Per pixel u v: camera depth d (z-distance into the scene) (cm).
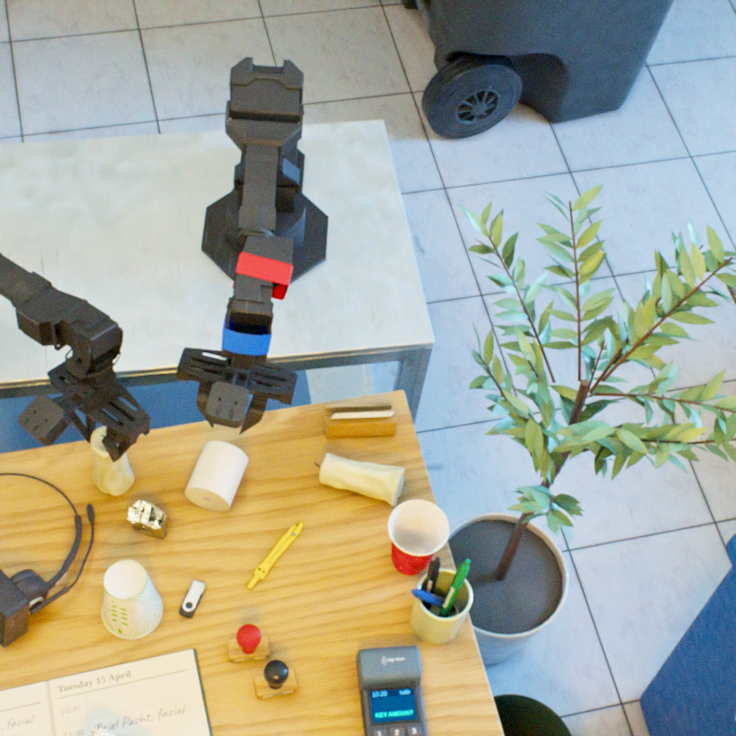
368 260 202.7
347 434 178.0
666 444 155.7
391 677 156.5
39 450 174.0
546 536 230.1
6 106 306.3
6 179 205.4
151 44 321.8
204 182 208.6
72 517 169.0
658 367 164.9
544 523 257.9
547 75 307.7
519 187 306.3
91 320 147.9
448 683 161.1
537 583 226.3
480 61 293.2
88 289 195.1
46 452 173.9
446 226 297.8
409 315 197.6
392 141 310.9
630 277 294.3
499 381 175.9
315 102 315.9
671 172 313.2
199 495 168.1
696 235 161.6
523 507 168.9
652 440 158.5
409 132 313.0
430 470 262.3
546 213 302.6
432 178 305.5
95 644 159.9
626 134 318.9
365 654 157.5
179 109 310.6
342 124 218.2
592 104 315.1
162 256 199.7
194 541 168.7
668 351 283.8
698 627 202.1
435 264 291.5
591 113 318.5
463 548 228.9
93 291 195.0
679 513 261.8
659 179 311.6
